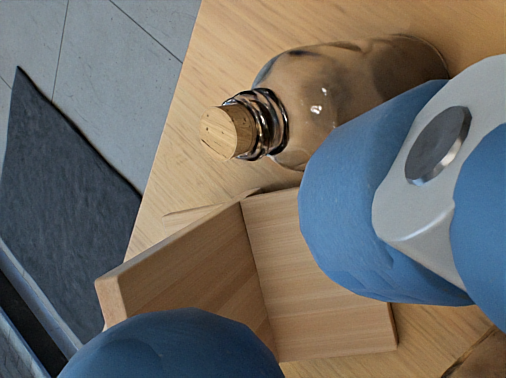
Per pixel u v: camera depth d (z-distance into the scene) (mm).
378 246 53
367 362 292
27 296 2733
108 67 1906
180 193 354
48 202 2375
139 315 51
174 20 1654
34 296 2684
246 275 270
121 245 2104
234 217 269
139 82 1822
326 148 63
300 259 274
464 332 253
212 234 245
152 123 1830
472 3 217
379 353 286
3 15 2254
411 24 234
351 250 58
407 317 270
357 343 274
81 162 2138
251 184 314
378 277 57
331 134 67
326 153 63
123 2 1778
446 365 263
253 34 288
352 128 60
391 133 53
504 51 214
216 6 299
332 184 59
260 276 282
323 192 61
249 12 286
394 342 269
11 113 2382
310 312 278
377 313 269
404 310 270
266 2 278
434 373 268
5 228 2690
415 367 274
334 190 58
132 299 184
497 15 212
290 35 273
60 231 2370
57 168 2262
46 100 2183
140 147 1900
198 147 334
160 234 378
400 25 237
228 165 322
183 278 216
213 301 235
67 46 2027
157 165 362
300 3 266
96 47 1921
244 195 292
